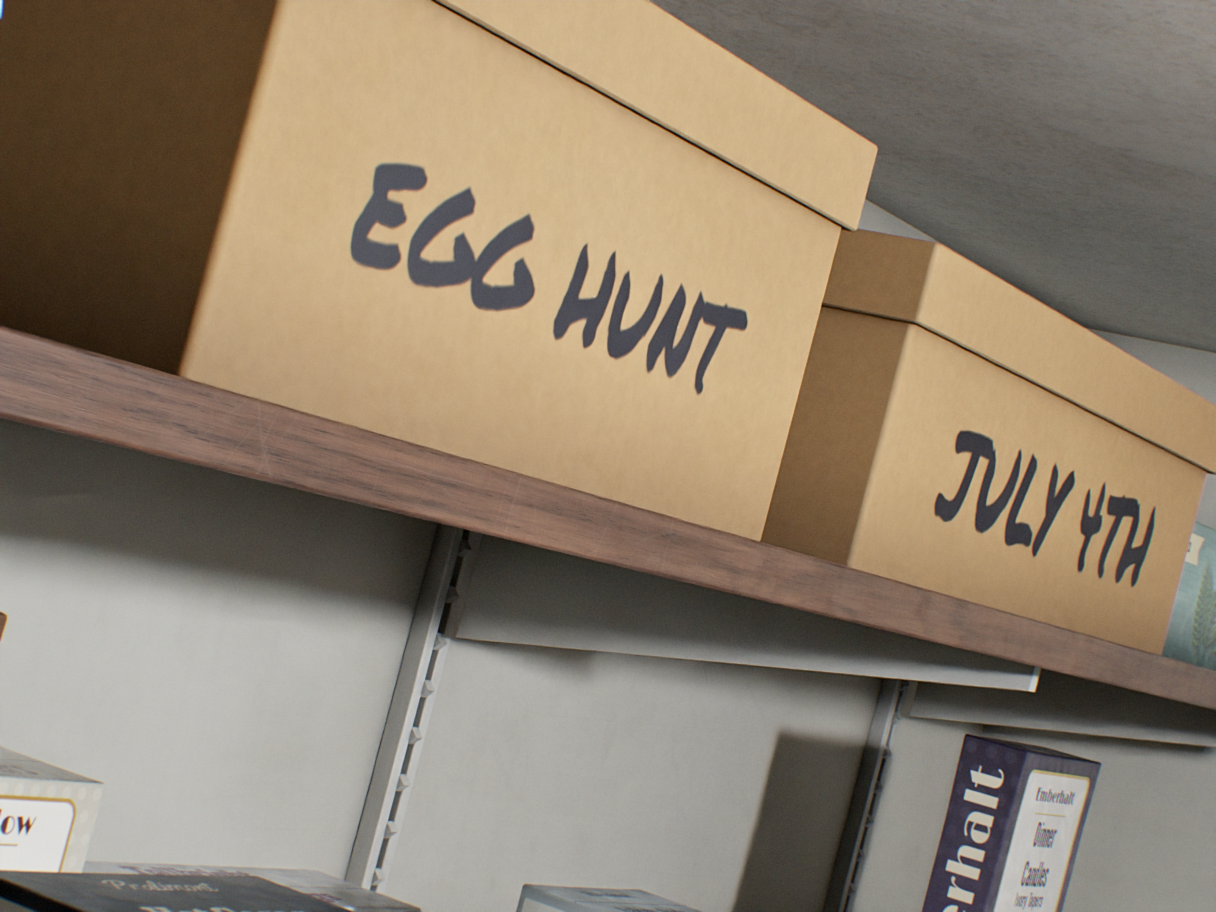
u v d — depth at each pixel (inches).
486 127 30.12
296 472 25.84
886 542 41.72
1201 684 51.83
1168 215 57.91
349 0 27.55
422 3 28.62
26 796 35.36
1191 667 51.07
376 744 53.35
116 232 27.27
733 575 34.10
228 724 49.09
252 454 25.20
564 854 60.76
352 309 28.69
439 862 56.28
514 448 32.00
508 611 52.76
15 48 28.35
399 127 28.73
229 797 49.58
